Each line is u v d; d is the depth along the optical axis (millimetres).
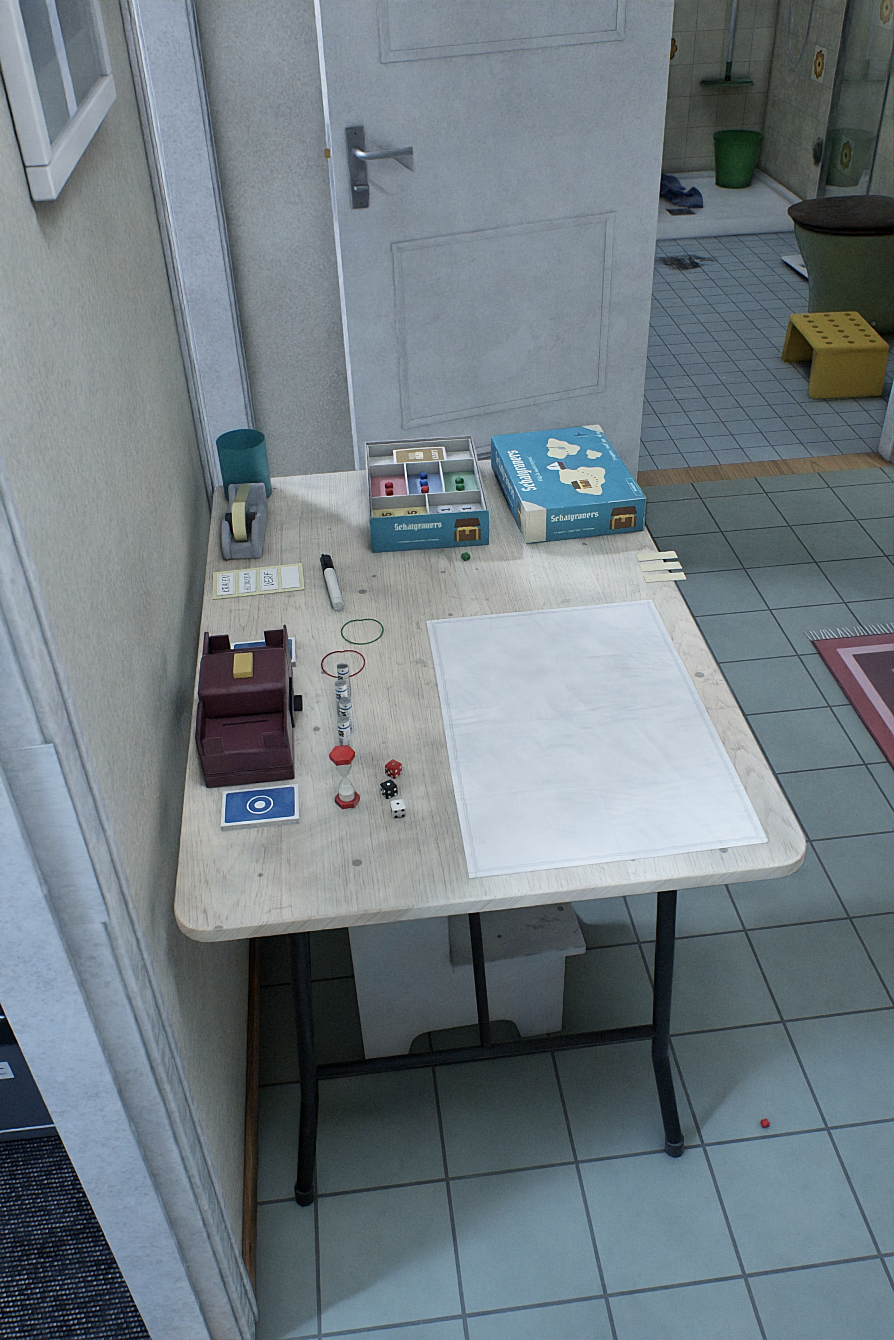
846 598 2922
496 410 3031
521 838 1251
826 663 2698
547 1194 1688
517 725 1405
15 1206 1696
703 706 1424
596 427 1937
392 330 2801
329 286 2953
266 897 1195
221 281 2834
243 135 2710
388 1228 1655
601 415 3167
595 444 1886
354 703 1451
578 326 2981
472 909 1193
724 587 2979
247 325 2989
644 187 2825
